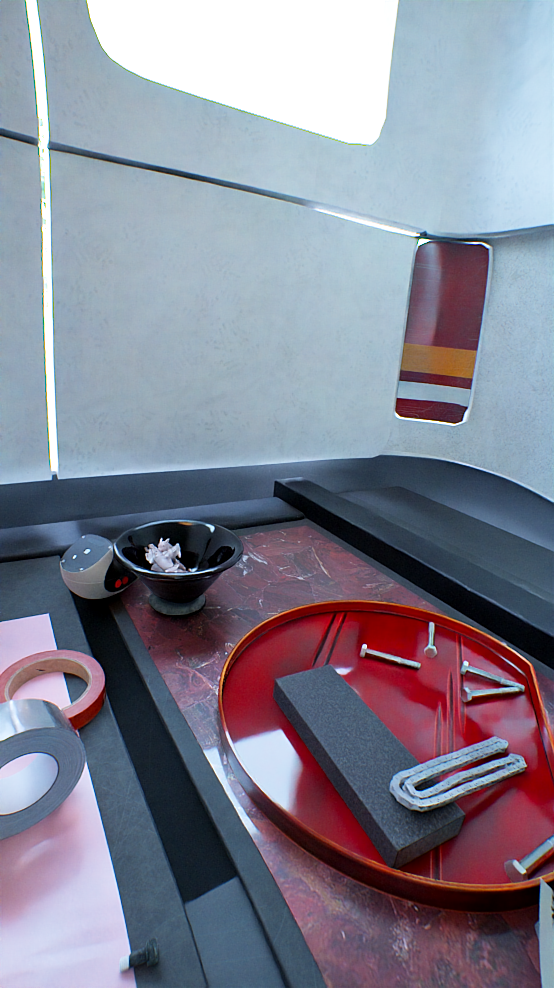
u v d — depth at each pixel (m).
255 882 0.290
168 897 0.278
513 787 0.360
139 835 0.314
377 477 1.306
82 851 0.299
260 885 0.289
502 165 0.923
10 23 0.610
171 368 0.890
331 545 0.832
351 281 1.025
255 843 0.314
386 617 0.605
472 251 1.061
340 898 0.283
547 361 0.985
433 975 0.252
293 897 0.282
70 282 0.760
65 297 0.764
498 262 1.033
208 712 0.435
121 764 0.371
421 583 0.702
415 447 1.251
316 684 0.441
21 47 0.621
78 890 0.277
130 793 0.346
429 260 1.100
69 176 0.706
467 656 0.531
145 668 0.490
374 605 0.613
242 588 0.668
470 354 1.139
